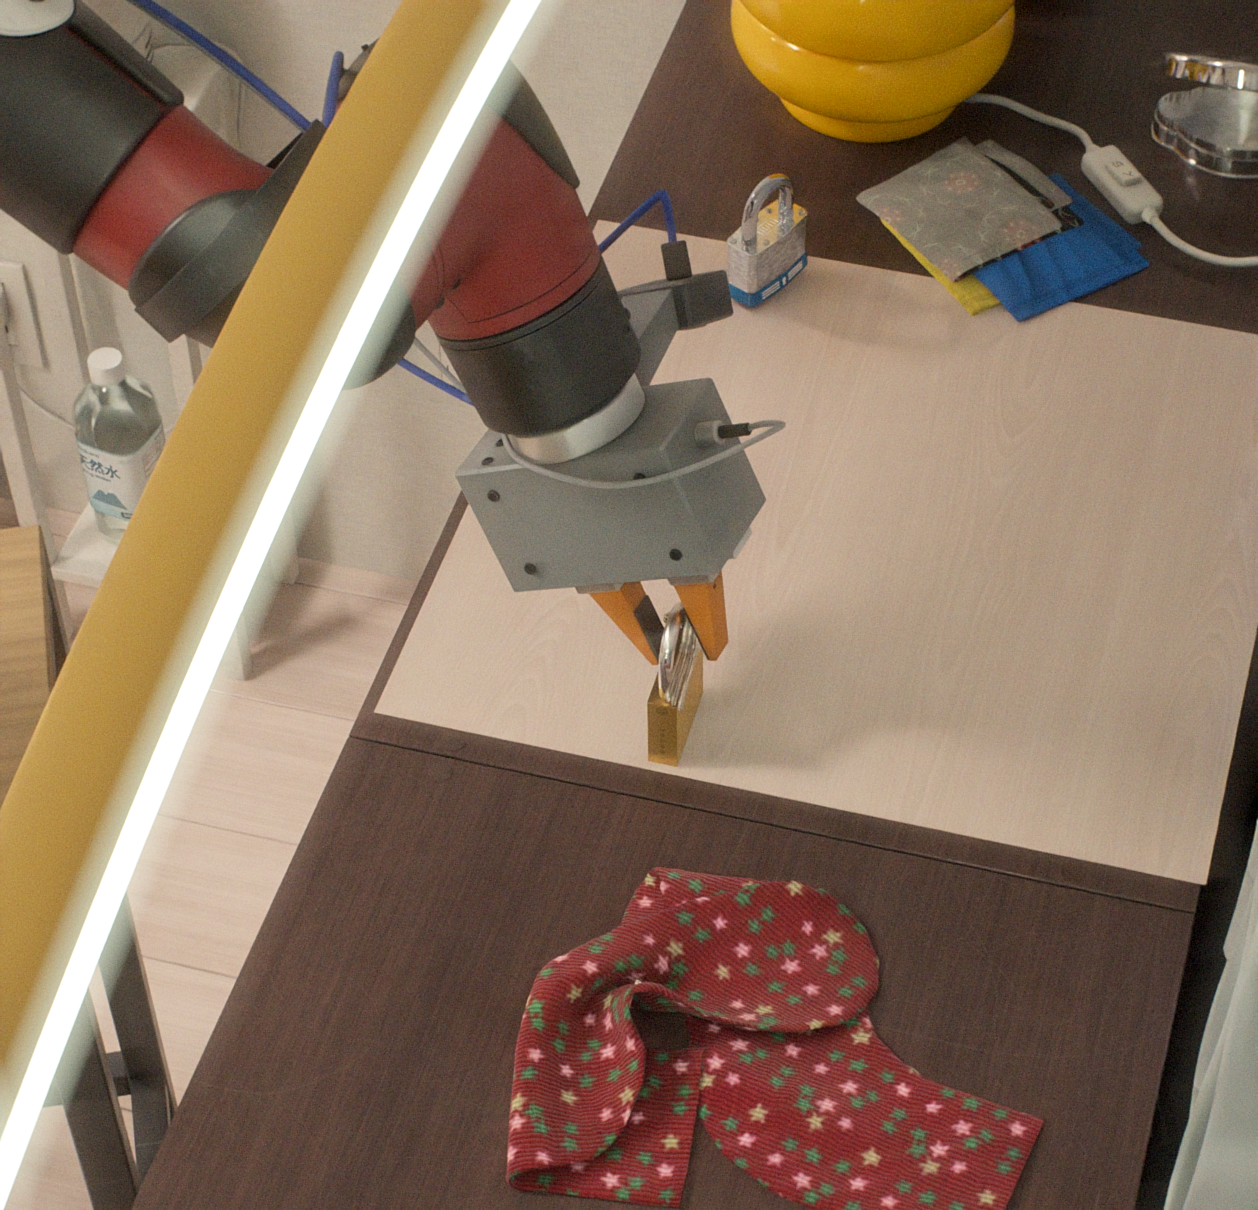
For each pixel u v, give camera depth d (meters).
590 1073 1.322
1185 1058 2.399
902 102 1.706
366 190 0.608
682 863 1.408
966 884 1.396
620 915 1.388
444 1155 1.302
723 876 1.381
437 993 1.360
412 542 2.731
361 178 0.611
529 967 1.369
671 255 1.421
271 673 2.693
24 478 2.560
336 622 2.734
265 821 2.579
